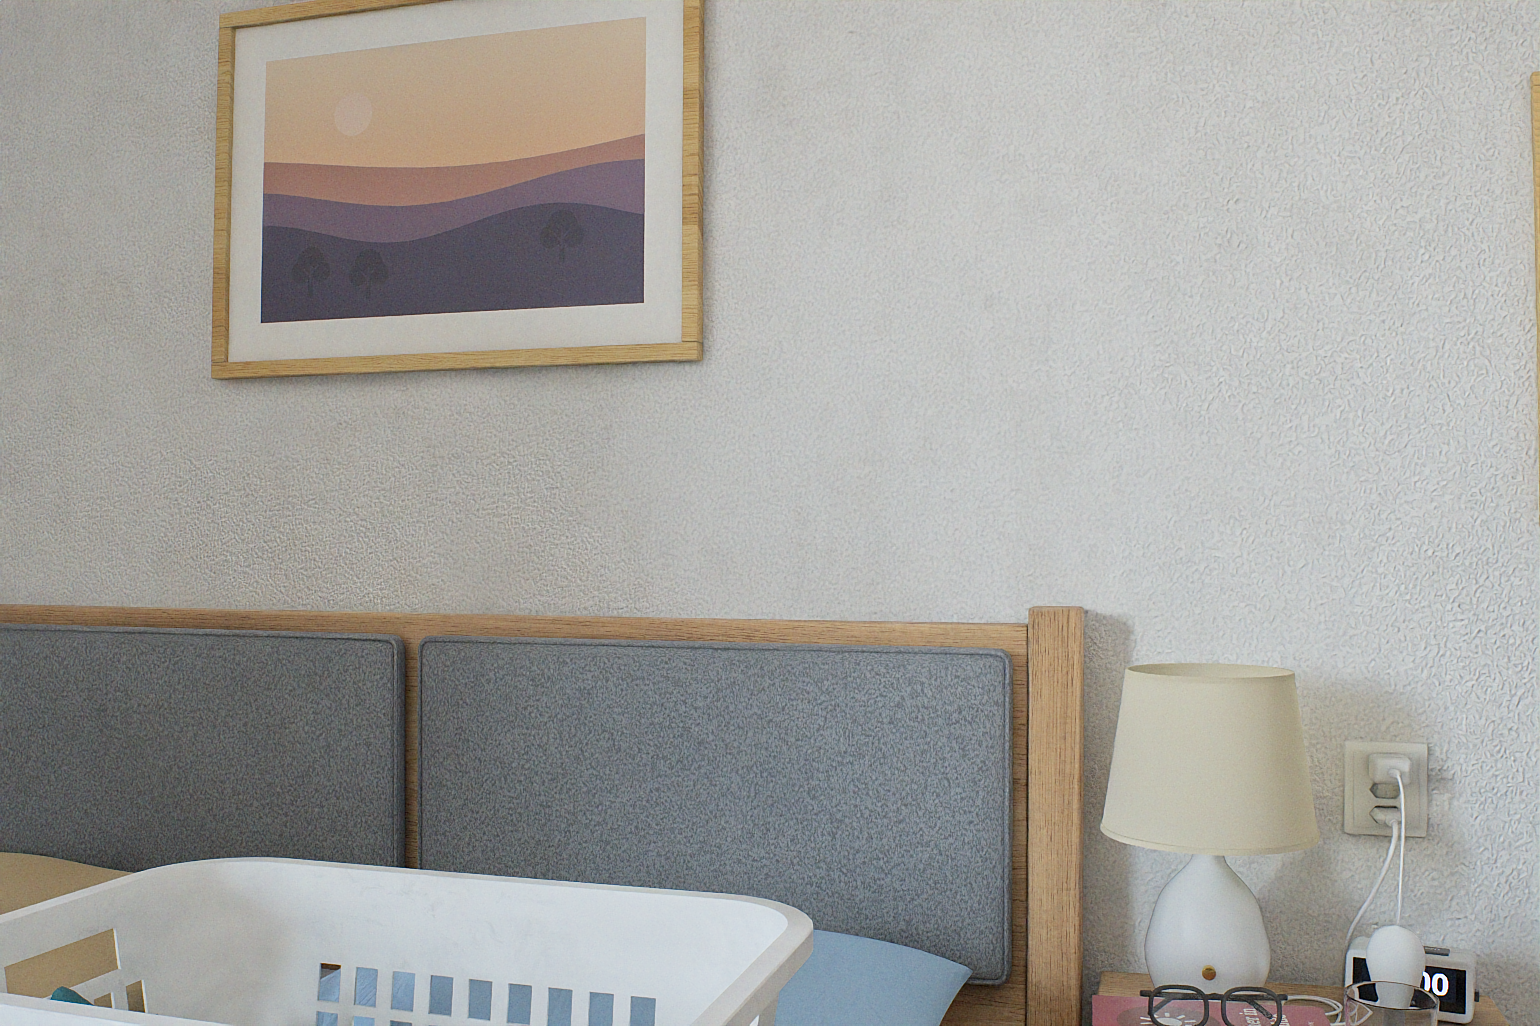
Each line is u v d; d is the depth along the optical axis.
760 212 1.730
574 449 1.792
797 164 1.718
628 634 1.695
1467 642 1.503
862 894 1.572
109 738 1.862
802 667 1.599
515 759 1.692
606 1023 1.176
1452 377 1.511
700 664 1.632
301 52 1.899
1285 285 1.561
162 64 1.979
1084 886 1.610
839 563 1.695
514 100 1.808
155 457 1.969
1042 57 1.639
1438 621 1.511
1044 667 1.554
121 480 1.984
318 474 1.895
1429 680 1.513
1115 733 1.603
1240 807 1.337
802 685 1.598
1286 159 1.562
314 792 1.767
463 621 1.756
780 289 1.721
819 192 1.710
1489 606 1.497
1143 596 1.598
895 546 1.677
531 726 1.687
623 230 1.764
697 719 1.629
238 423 1.931
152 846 1.835
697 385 1.748
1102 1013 1.313
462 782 1.714
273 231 1.905
